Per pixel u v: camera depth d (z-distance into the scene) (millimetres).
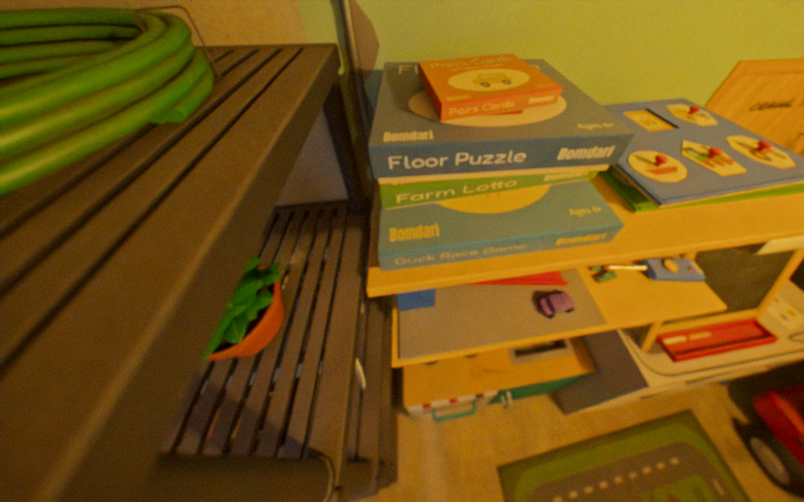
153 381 99
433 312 490
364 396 646
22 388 87
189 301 117
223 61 339
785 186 351
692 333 750
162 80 204
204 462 136
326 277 494
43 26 278
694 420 1129
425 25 420
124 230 138
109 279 116
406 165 236
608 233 266
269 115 231
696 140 394
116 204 150
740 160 357
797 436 963
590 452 1053
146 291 112
